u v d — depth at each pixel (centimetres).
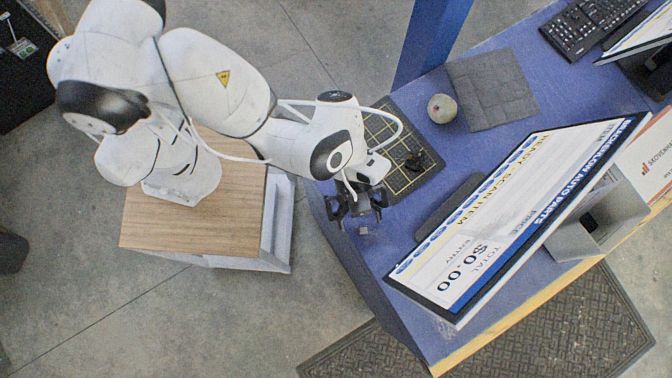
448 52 114.1
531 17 121.5
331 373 196.2
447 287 73.8
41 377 195.8
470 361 196.4
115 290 204.9
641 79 115.6
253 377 196.3
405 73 126.0
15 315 202.2
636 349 196.2
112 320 201.9
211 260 192.9
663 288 202.6
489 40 119.8
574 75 117.5
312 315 202.1
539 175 82.6
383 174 89.6
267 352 198.7
